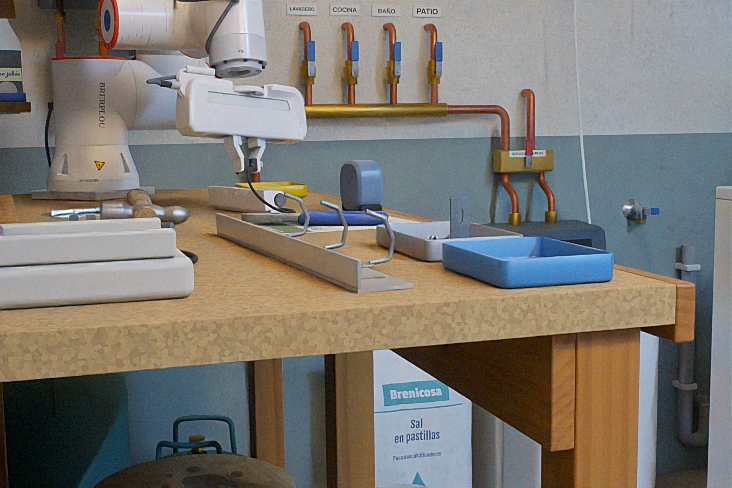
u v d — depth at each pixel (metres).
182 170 2.375
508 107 2.610
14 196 1.745
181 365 0.651
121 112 1.659
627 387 0.766
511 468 2.385
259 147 1.408
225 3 1.376
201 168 2.388
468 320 0.709
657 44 2.722
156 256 0.715
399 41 2.501
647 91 2.728
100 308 0.693
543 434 0.762
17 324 0.642
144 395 2.406
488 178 2.614
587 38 2.656
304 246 0.845
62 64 1.623
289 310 0.677
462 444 2.443
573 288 0.746
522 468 2.329
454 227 0.928
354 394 1.382
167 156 2.361
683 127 2.775
